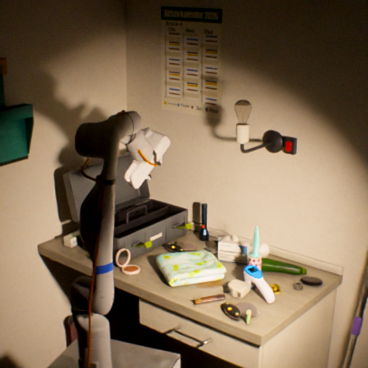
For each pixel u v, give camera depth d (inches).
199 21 95.65
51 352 107.47
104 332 69.28
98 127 64.67
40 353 105.49
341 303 91.78
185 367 116.85
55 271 104.73
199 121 100.57
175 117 103.52
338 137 85.78
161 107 104.91
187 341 84.43
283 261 94.79
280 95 90.03
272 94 90.84
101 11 100.78
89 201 65.60
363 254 87.56
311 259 92.67
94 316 70.20
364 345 90.81
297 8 84.73
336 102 84.66
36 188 98.23
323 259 92.05
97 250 65.71
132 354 77.96
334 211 88.99
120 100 108.40
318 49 84.35
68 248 99.19
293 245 94.89
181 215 102.43
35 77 93.65
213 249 99.05
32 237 99.52
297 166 91.14
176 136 104.37
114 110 107.81
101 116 105.79
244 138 85.25
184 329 84.22
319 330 89.36
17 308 99.78
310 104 87.31
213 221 103.77
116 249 93.24
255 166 95.86
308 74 86.32
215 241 100.79
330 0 81.29
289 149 89.91
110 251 67.41
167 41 100.57
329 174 88.09
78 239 100.50
